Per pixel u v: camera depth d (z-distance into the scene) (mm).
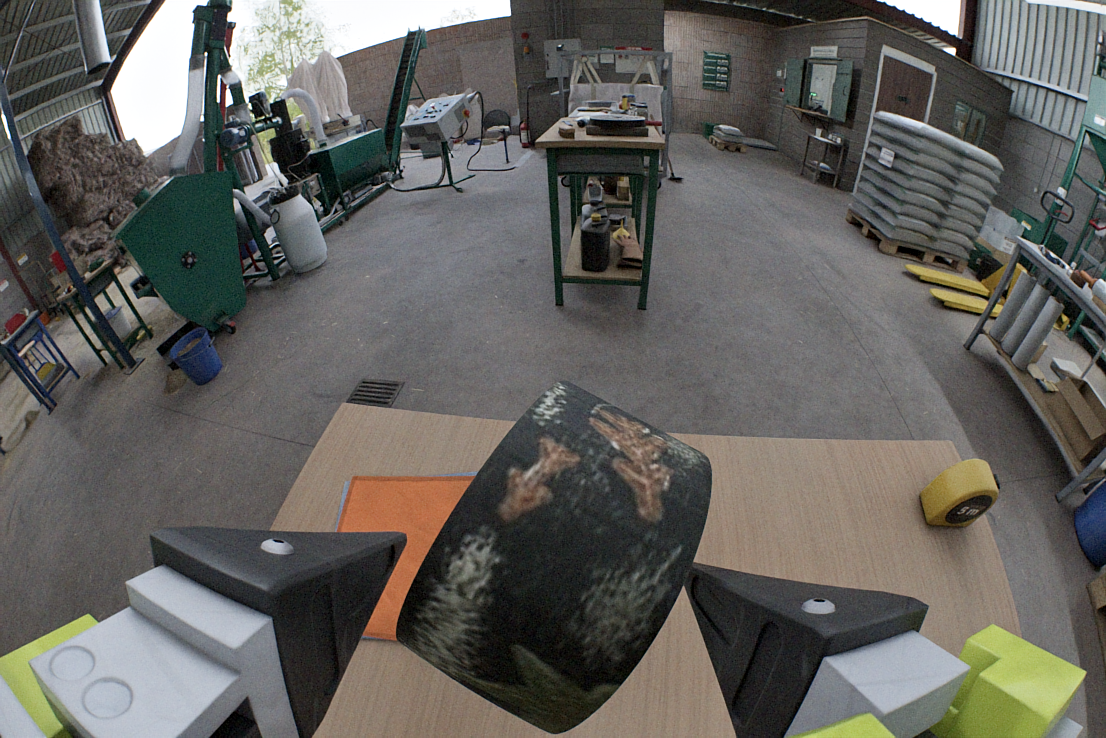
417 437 383
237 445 1449
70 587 756
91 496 1159
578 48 4365
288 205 2399
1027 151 1979
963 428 1181
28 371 1463
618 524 76
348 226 3483
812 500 292
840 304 1958
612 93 2982
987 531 213
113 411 1678
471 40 5903
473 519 76
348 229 3408
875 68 2702
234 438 1481
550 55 4495
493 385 1641
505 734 185
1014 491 871
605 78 4757
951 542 222
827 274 2232
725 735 168
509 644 68
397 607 253
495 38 5845
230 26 1678
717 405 1468
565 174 1589
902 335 1711
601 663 64
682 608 244
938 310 1891
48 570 765
